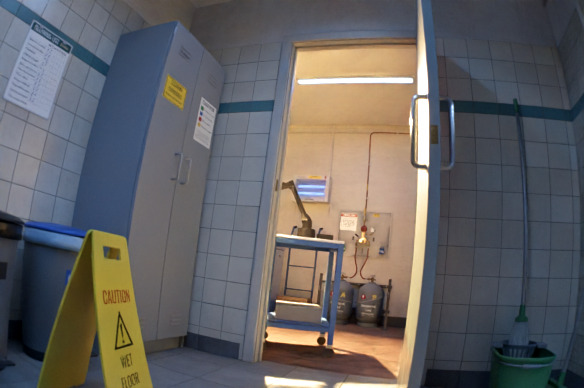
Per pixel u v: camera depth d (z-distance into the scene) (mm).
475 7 2034
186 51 1986
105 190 1770
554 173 1708
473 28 2014
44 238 1301
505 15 1957
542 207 1702
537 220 1699
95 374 1307
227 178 2317
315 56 3381
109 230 1710
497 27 1963
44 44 1496
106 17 1882
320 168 4915
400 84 3664
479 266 1762
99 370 1371
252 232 2194
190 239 2166
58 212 1724
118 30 2001
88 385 1165
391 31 2166
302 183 4934
